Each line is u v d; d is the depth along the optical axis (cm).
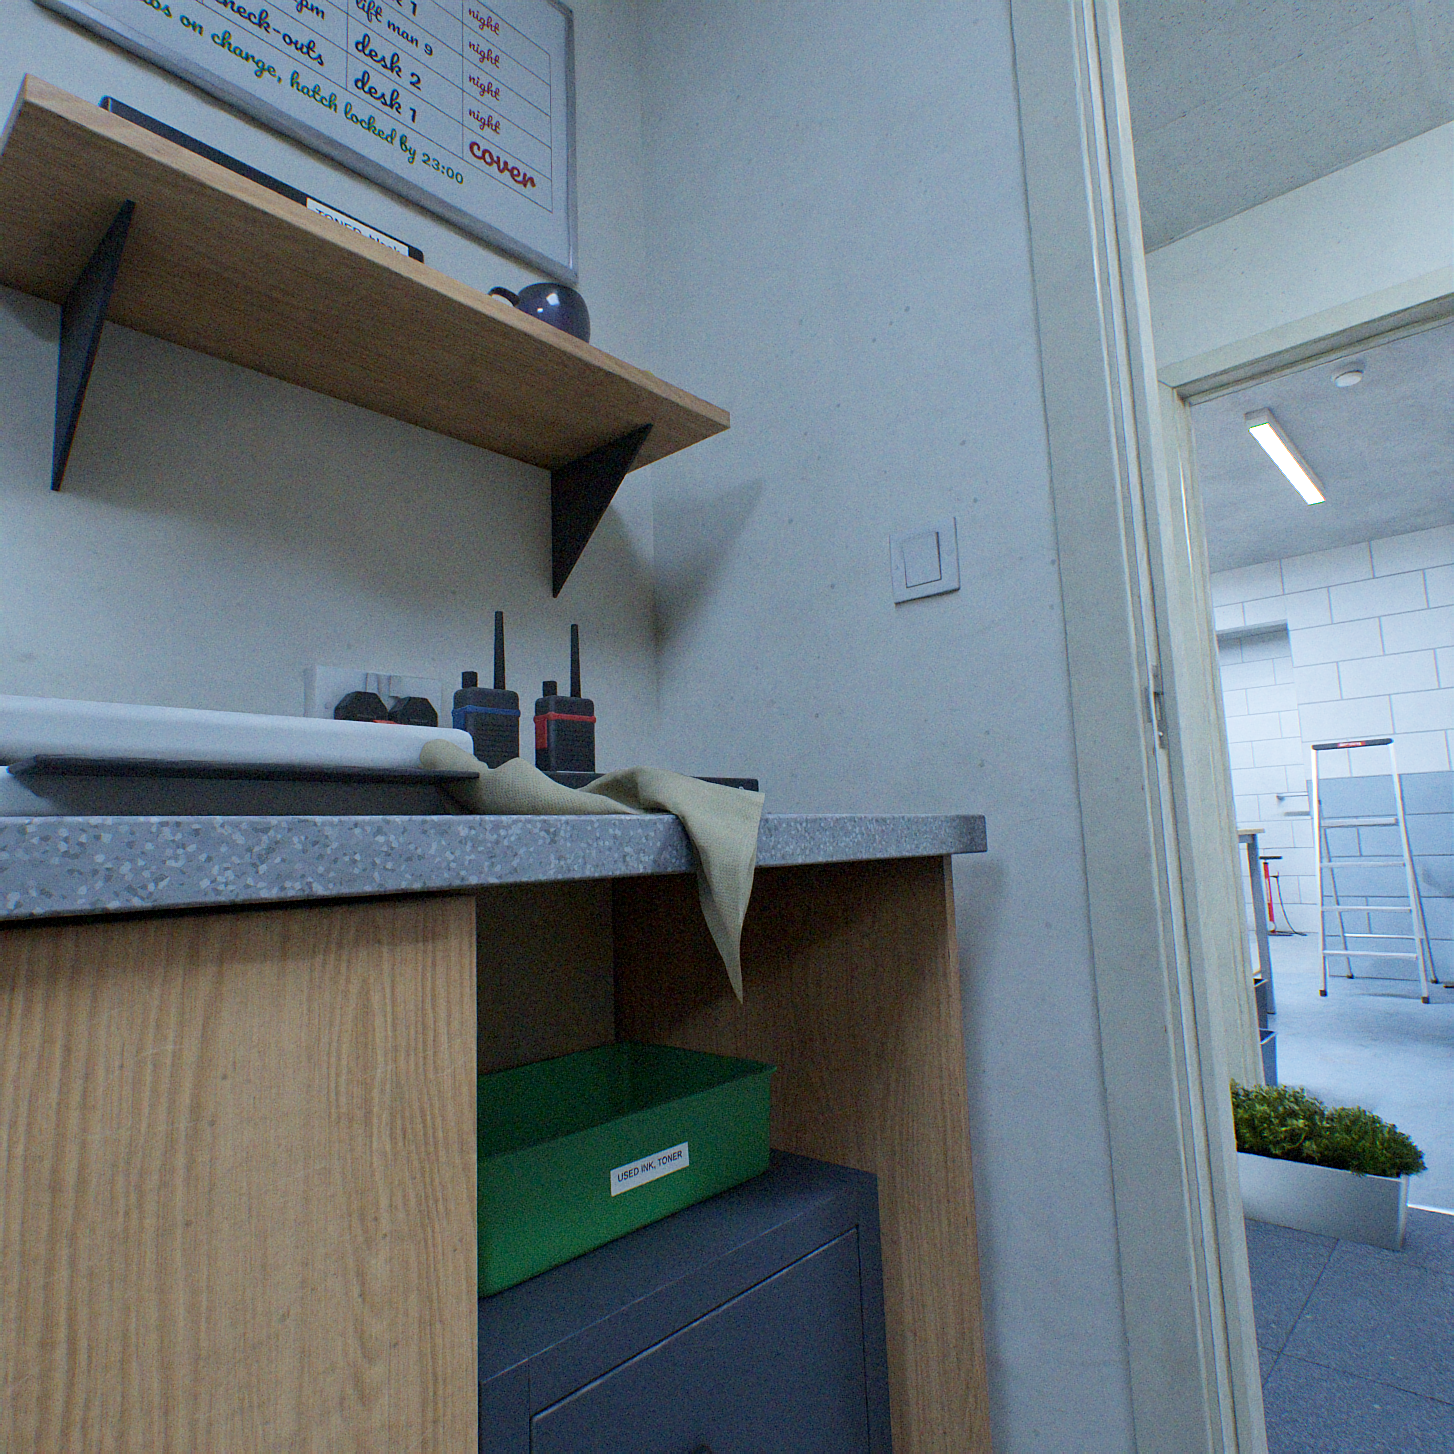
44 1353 34.4
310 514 100.3
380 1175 44.5
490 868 48.7
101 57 89.9
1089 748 91.4
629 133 146.2
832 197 120.5
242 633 93.6
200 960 39.7
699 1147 82.3
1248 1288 91.8
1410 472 423.6
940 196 109.3
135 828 36.7
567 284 132.0
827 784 114.5
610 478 117.3
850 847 73.5
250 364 96.0
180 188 70.6
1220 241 241.5
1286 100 202.4
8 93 83.7
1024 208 101.9
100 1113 36.5
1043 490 98.1
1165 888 87.3
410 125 114.1
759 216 129.2
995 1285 95.7
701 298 136.0
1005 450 101.4
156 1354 36.9
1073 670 93.1
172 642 88.7
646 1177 77.3
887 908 96.2
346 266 80.7
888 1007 95.3
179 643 89.1
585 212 136.9
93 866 35.6
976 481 103.5
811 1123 100.8
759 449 126.1
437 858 46.4
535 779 63.7
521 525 121.5
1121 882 88.5
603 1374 62.6
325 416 102.9
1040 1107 93.8
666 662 135.7
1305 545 529.3
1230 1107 94.2
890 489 111.2
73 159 67.3
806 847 69.2
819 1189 84.5
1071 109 97.3
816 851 70.1
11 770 47.9
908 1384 90.8
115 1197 36.5
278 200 74.4
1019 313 101.4
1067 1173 91.5
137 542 87.4
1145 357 97.5
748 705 124.3
